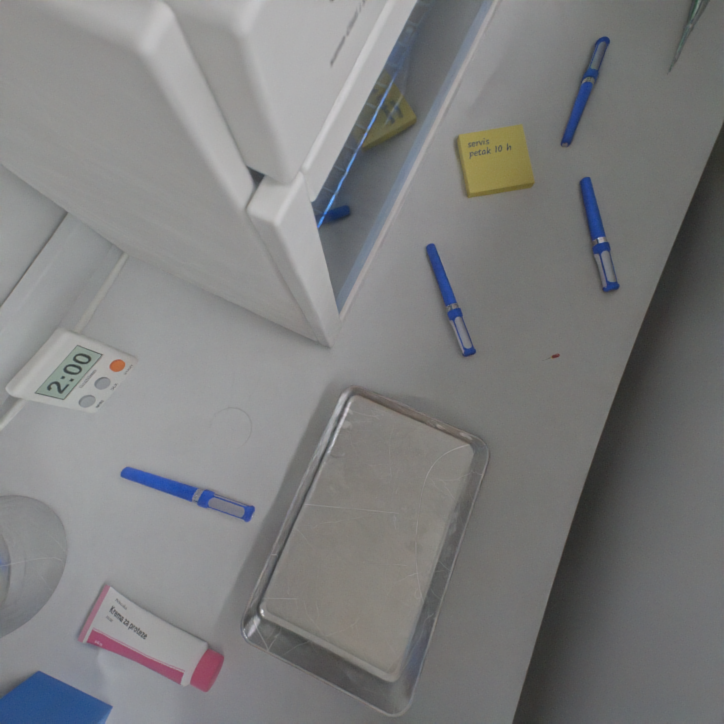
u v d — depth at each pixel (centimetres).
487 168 47.2
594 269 45.9
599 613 40.3
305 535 39.8
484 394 43.0
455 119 49.6
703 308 45.5
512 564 39.9
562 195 47.7
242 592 39.2
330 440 41.4
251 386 43.0
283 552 39.4
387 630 38.3
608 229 46.9
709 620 30.4
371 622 38.4
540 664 45.5
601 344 44.2
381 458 41.2
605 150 48.8
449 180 48.0
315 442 41.9
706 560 32.4
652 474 41.2
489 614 39.0
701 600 31.5
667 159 48.6
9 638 38.5
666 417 42.9
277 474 41.2
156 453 41.6
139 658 35.9
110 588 38.5
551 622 46.4
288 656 35.5
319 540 39.7
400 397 42.9
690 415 40.1
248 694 37.7
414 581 39.1
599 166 48.4
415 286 45.4
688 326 46.3
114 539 40.1
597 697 36.8
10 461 41.4
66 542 39.5
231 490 40.9
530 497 41.1
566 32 51.8
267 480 41.1
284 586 38.9
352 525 40.0
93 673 38.0
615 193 47.7
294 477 41.2
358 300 45.0
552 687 42.4
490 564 39.8
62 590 39.2
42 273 40.0
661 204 47.5
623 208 47.4
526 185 47.1
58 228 40.9
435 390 43.1
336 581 39.0
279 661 38.1
